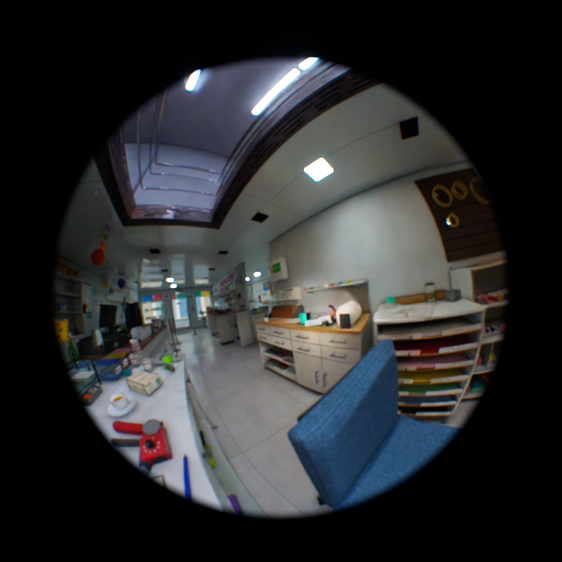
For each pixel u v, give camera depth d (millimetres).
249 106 630
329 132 386
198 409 801
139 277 2185
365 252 1117
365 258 1125
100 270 838
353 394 201
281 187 1000
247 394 1194
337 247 1358
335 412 159
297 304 1729
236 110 662
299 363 1228
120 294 2030
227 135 1206
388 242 912
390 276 940
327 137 433
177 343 3084
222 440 474
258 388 1319
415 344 471
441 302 415
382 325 794
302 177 879
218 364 2008
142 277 2274
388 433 161
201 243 1782
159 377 303
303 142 502
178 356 581
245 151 616
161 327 1527
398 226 796
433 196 359
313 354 1086
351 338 814
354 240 1191
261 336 1768
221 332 3168
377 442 135
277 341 1474
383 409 204
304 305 1803
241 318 3054
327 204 1312
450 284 434
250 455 366
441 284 517
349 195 1106
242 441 502
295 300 1772
